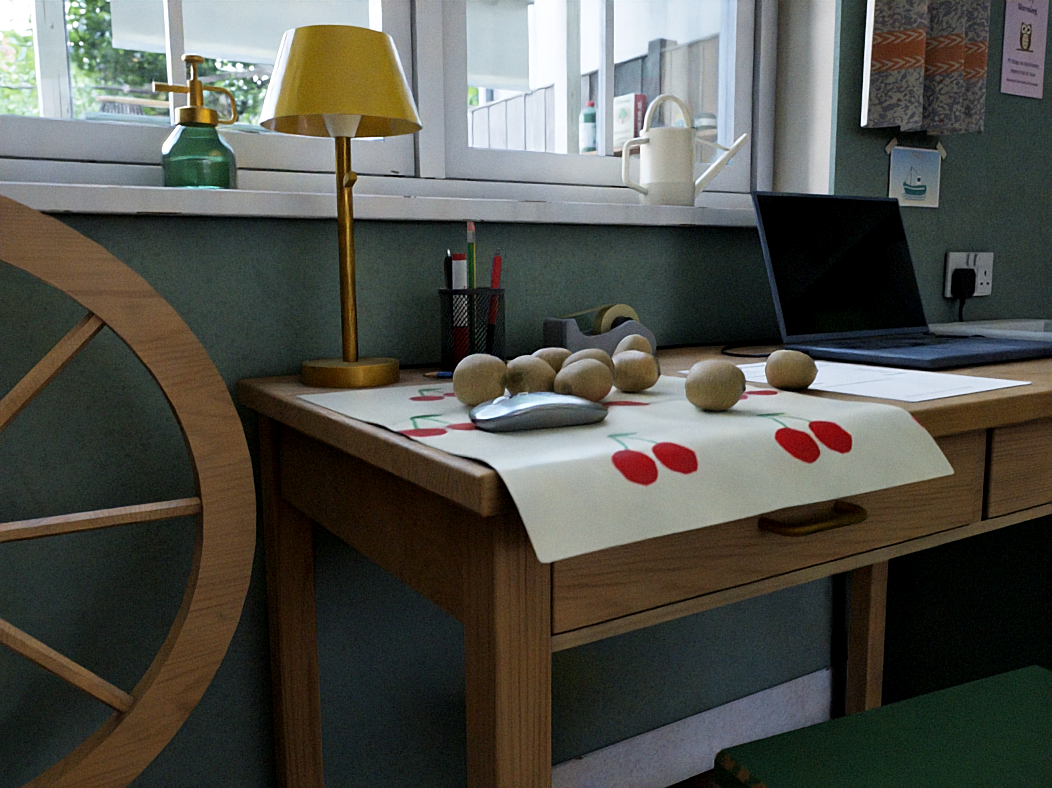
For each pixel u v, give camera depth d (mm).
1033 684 871
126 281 719
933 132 1579
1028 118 1842
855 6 1534
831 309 1274
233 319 1045
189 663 781
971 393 858
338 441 749
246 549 796
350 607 1166
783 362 865
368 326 1134
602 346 1180
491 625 589
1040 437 919
